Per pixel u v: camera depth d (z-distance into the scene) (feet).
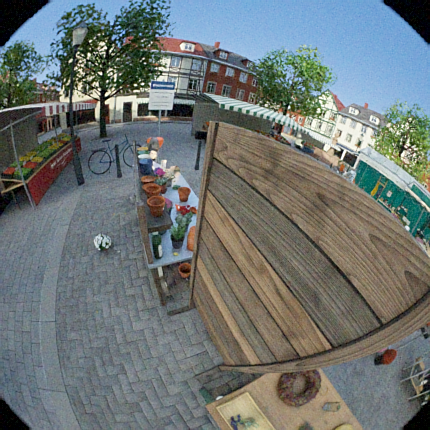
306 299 1.012
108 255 6.293
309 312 0.985
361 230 0.623
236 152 1.488
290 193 1.039
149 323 4.575
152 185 3.380
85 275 5.187
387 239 0.484
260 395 1.673
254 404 1.488
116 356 3.298
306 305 1.013
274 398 1.596
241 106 19.558
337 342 0.723
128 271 5.973
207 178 2.116
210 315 3.279
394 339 0.317
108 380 2.517
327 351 0.778
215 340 3.422
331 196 0.766
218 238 2.203
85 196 9.283
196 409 2.487
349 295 0.693
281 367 1.219
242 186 1.518
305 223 0.970
